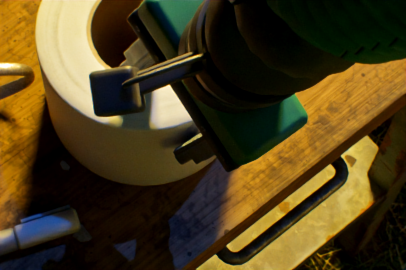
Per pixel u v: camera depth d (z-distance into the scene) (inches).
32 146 33.85
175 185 33.58
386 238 68.54
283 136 25.36
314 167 34.18
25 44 35.19
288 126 25.38
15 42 35.20
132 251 32.71
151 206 33.28
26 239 32.05
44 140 33.95
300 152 34.18
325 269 67.59
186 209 33.30
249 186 33.67
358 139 35.45
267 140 25.17
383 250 68.23
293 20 18.40
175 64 22.54
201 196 33.48
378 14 15.42
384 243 68.41
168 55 25.54
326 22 17.21
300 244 56.37
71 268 32.43
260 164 33.97
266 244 36.97
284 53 20.08
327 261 67.80
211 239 32.97
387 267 67.82
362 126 34.66
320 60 20.06
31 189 33.31
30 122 34.16
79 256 32.58
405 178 57.67
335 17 16.65
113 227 32.97
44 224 32.17
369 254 67.97
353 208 57.25
